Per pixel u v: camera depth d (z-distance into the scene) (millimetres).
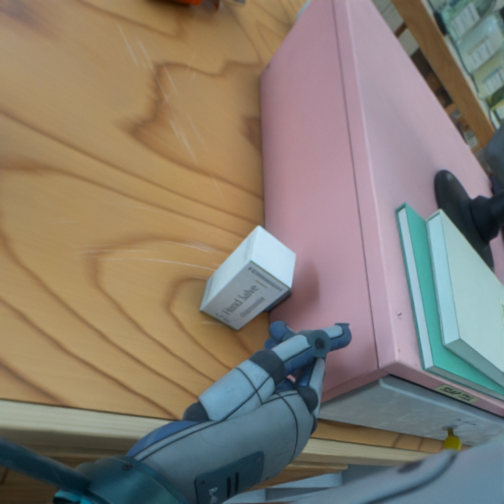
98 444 253
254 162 393
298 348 207
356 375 277
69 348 229
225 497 198
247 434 185
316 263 320
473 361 318
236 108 388
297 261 339
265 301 294
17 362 207
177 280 297
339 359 291
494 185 592
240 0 401
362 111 294
